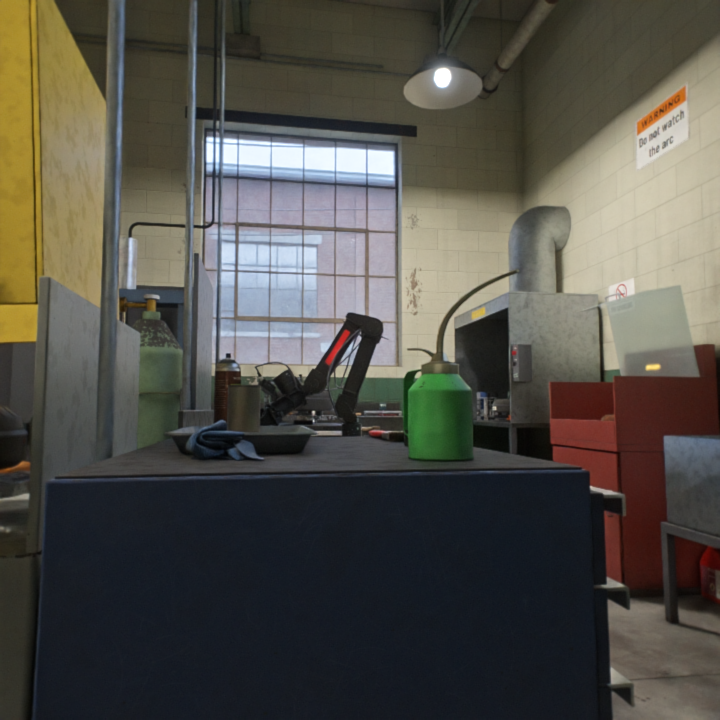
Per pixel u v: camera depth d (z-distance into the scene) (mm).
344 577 575
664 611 2878
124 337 1225
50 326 799
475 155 5783
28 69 909
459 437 691
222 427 741
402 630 580
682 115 3650
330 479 580
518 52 5091
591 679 608
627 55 4215
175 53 5369
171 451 851
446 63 3700
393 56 5718
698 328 3484
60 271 965
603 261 4450
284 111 5496
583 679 607
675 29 3737
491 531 603
